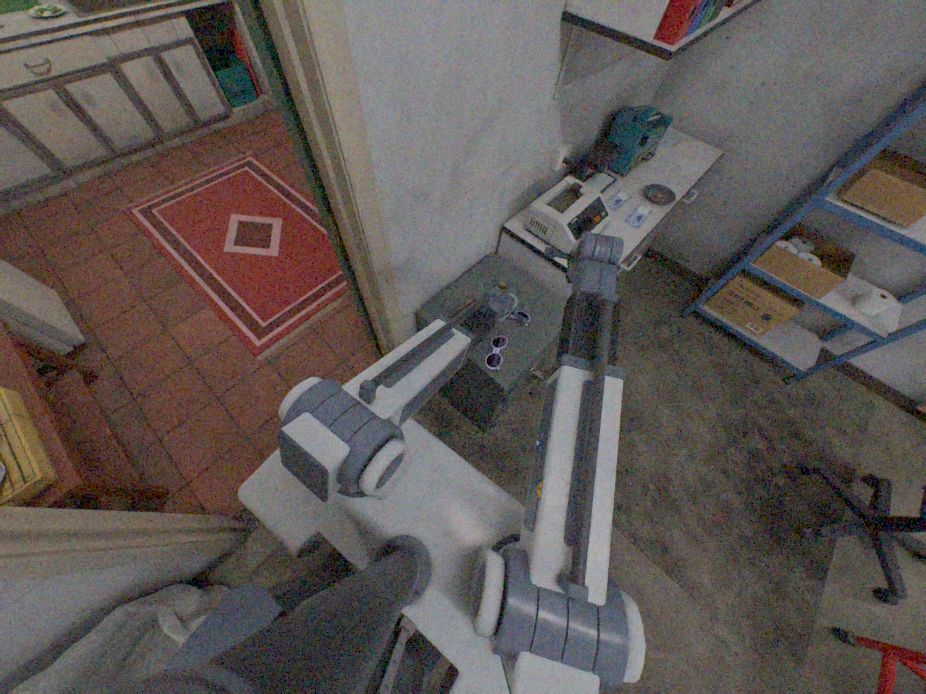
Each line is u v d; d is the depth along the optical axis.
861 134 1.386
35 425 1.170
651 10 0.729
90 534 0.812
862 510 1.495
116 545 0.850
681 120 1.771
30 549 0.674
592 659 0.317
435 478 0.554
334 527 0.512
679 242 2.174
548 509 0.371
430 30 0.612
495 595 0.344
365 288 1.029
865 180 1.261
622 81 1.363
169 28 2.320
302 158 0.757
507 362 1.165
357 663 0.137
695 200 1.960
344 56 0.521
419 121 0.723
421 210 0.918
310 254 2.228
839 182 1.288
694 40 0.803
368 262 0.896
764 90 1.498
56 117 2.188
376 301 1.076
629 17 0.762
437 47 0.644
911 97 1.227
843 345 1.898
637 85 1.508
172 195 2.445
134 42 2.244
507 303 0.812
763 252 1.644
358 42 0.534
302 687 0.095
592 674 0.318
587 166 1.373
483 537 0.515
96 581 0.877
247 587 0.297
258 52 0.593
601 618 0.330
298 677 0.097
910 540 1.449
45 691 0.883
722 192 1.844
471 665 0.441
